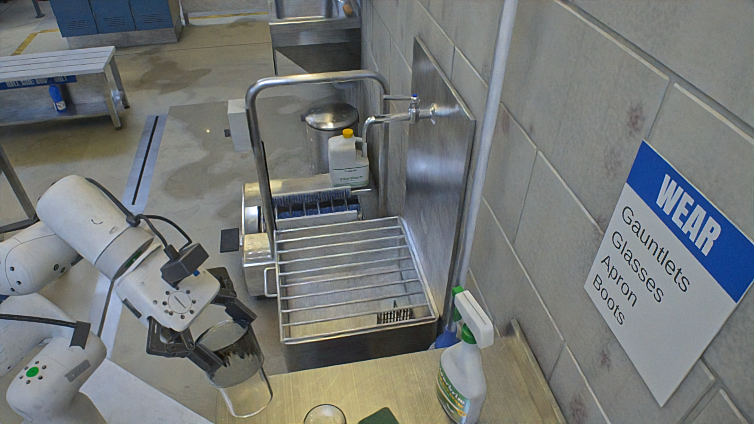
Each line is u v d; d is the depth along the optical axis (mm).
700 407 541
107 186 2875
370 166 2694
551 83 775
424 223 1623
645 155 579
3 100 3228
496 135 1010
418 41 1441
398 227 1863
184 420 1083
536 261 900
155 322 614
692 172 515
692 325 533
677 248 544
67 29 4203
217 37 4601
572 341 803
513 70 899
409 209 1816
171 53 4326
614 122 634
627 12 582
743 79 439
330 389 956
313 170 2661
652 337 602
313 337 1495
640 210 599
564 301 815
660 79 544
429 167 1484
